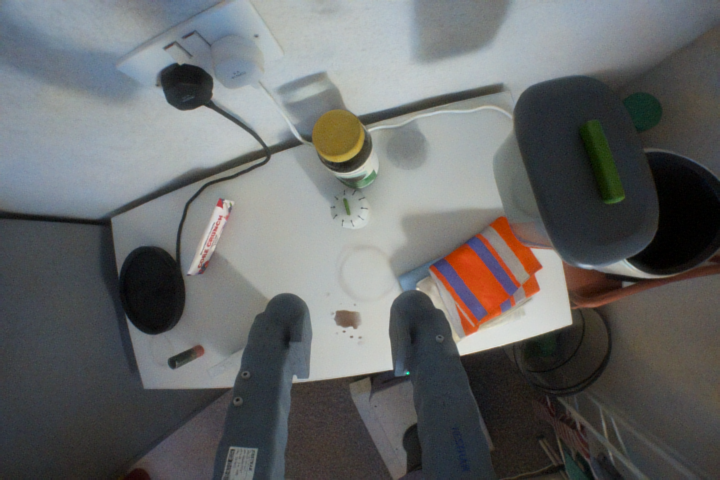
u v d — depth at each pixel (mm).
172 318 475
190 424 1438
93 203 481
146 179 464
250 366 146
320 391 1315
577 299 410
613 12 276
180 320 496
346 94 383
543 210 180
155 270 492
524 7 253
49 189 374
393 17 252
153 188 513
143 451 504
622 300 653
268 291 467
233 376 473
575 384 715
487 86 431
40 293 411
